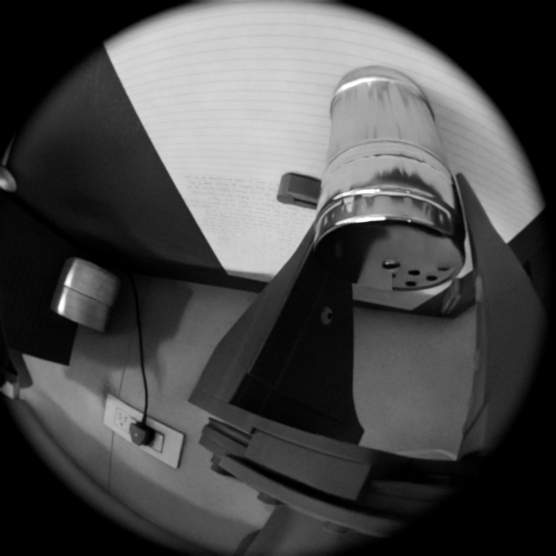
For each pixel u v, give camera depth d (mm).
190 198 232
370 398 367
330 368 93
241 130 143
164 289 548
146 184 220
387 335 397
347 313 101
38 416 531
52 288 398
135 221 306
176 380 464
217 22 69
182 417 433
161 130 150
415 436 317
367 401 366
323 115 119
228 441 63
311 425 87
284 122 131
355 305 423
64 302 341
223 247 325
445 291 280
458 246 52
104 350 537
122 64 91
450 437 292
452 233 50
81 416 488
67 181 229
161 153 175
